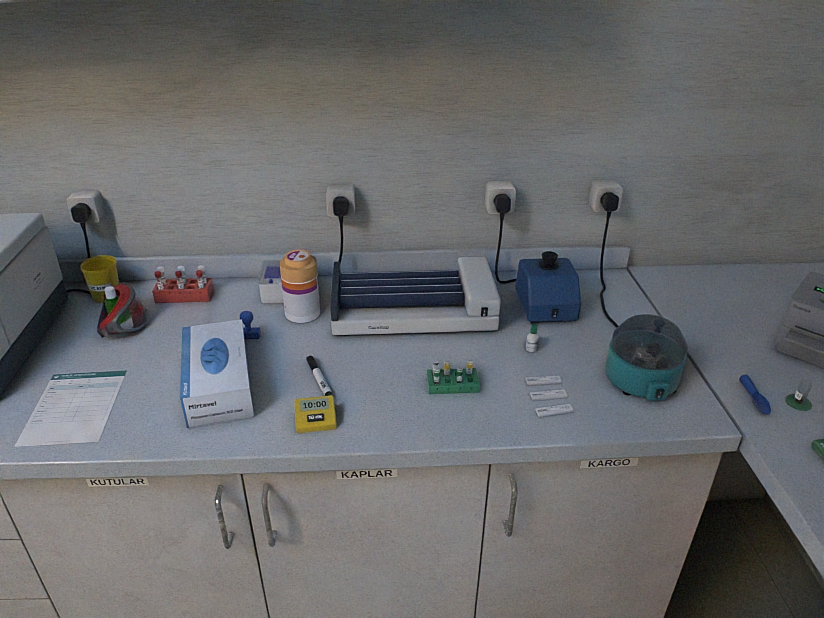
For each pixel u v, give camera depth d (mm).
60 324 1469
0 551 1257
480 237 1670
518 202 1627
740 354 1388
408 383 1300
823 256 1763
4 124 1445
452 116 1506
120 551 1274
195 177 1541
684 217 1676
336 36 1399
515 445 1153
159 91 1434
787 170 1624
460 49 1429
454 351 1393
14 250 1307
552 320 1481
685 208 1663
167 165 1522
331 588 1370
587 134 1547
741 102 1527
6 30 1344
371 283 1484
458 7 1384
